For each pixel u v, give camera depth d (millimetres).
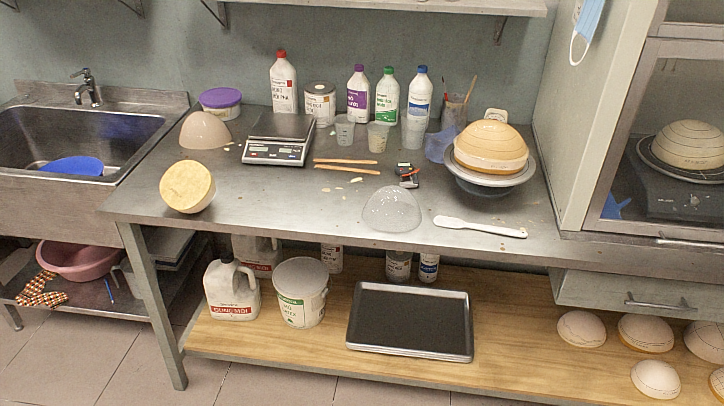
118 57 1891
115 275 2090
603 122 1116
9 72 1999
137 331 2110
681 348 1845
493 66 1705
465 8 1381
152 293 1580
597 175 1193
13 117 1962
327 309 1981
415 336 1841
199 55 1839
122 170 1589
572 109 1289
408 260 2041
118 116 1920
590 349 1838
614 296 1316
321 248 2076
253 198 1422
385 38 1704
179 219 1344
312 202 1409
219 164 1565
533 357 1808
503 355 1813
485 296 2043
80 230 1668
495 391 1723
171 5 1746
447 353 1751
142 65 1896
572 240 1287
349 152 1630
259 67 1831
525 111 1781
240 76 1863
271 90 1878
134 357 2006
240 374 1947
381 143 1598
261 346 1836
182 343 1866
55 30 1865
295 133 1604
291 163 1543
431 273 2065
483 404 1854
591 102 1145
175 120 1861
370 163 1572
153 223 1367
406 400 1865
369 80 1799
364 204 1404
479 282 2106
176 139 1688
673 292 1280
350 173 1530
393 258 2040
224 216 1355
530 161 1450
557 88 1459
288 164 1546
